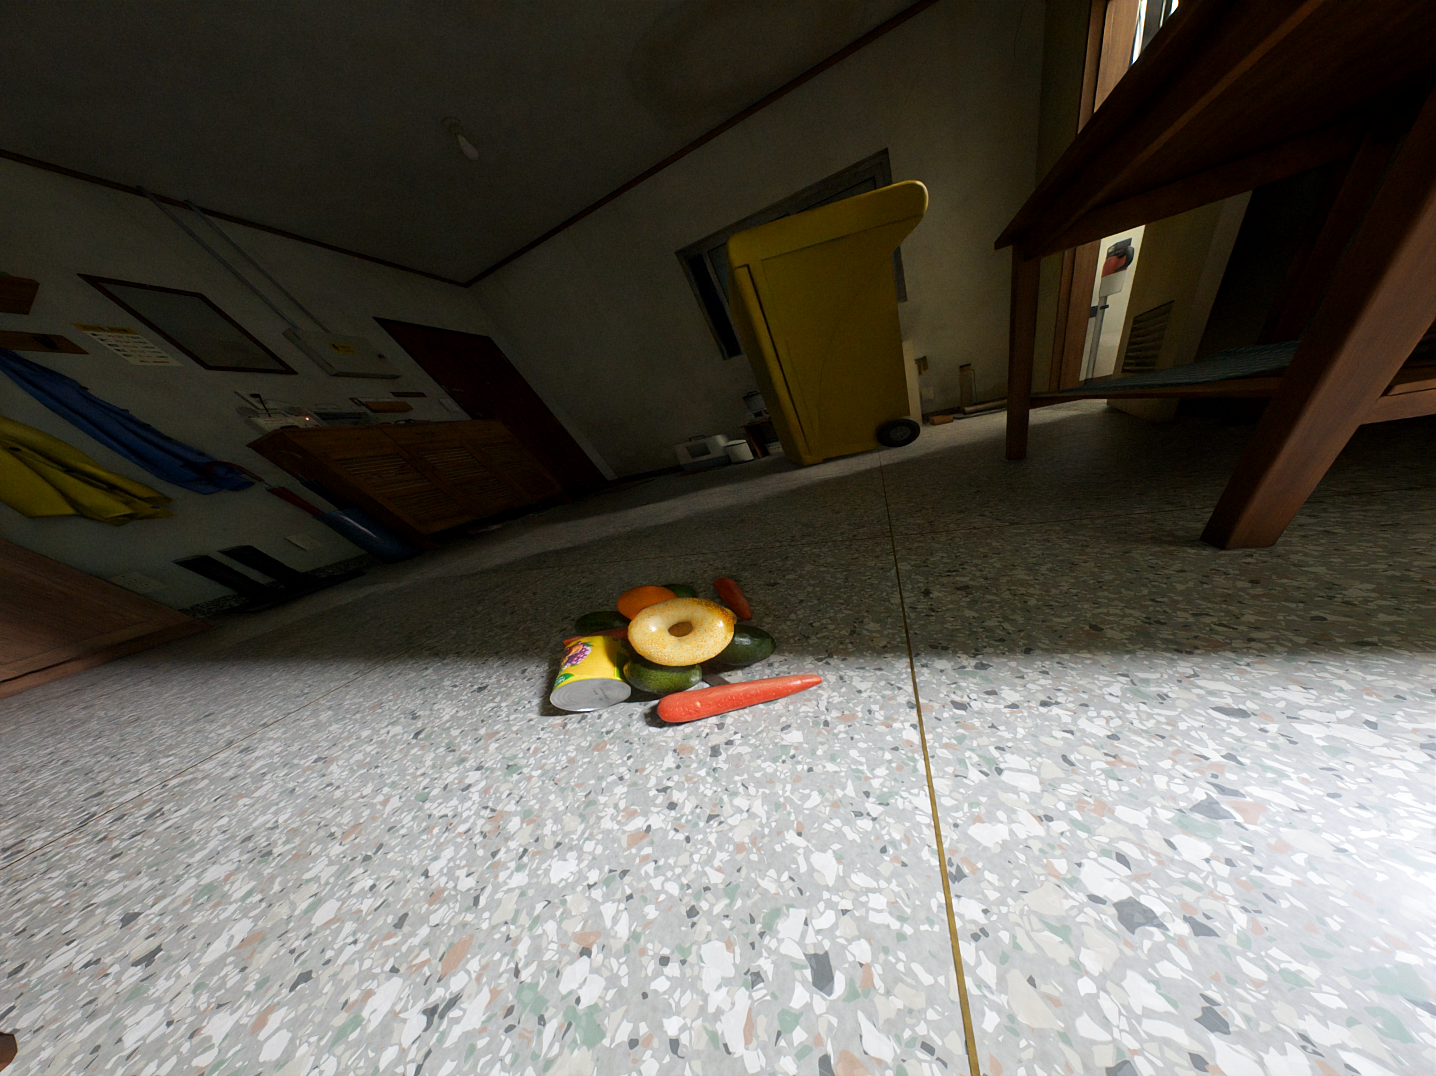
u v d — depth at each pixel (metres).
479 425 2.375
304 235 2.037
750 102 1.858
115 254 1.513
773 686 0.332
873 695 0.323
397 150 1.681
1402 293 0.246
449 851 0.270
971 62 1.651
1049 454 1.008
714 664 0.420
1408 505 0.414
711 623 0.348
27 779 0.526
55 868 0.344
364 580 1.581
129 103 1.290
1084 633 0.337
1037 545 0.520
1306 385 0.298
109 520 1.349
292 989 0.210
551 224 2.414
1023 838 0.201
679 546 0.952
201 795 0.401
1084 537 0.512
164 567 1.474
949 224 2.044
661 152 2.040
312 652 0.792
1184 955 0.151
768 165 2.029
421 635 0.739
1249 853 0.176
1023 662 0.320
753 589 0.593
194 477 1.466
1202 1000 0.140
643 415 3.394
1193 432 0.897
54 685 1.025
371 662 0.661
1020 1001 0.150
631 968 0.186
